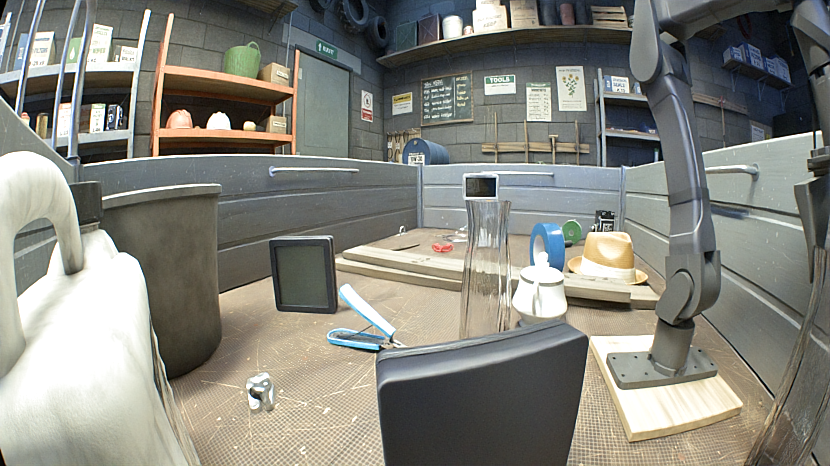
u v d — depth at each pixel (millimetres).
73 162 166
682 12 168
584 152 2619
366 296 633
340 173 1024
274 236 760
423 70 3399
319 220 937
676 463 141
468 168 1499
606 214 986
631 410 219
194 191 279
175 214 252
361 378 346
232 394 268
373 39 3146
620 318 455
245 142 1848
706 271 197
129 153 775
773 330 137
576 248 1066
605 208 1180
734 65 1326
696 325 352
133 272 103
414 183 1594
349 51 2970
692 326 222
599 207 1195
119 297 63
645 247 811
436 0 3164
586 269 706
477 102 3135
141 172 353
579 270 761
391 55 3215
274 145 2122
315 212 917
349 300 410
